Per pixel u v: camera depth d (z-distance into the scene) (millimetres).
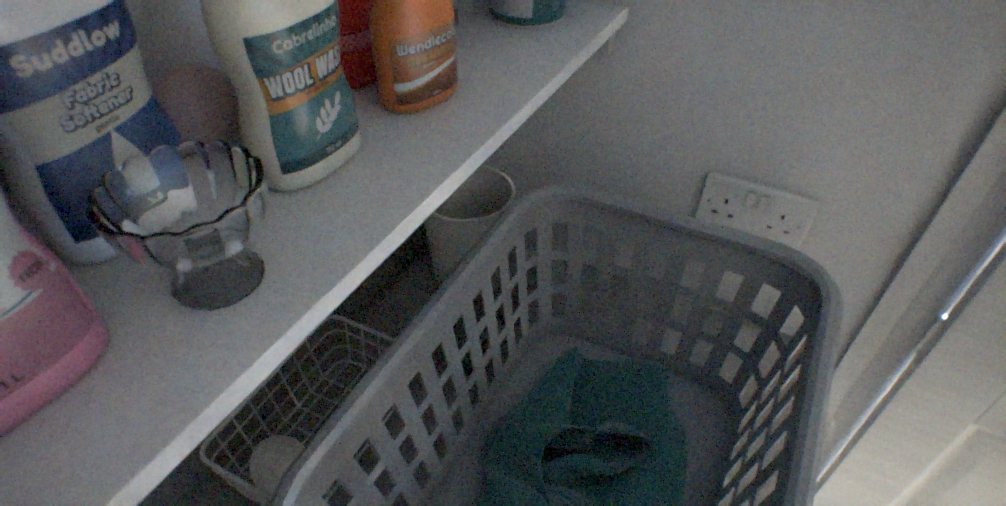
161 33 552
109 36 366
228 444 806
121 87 386
